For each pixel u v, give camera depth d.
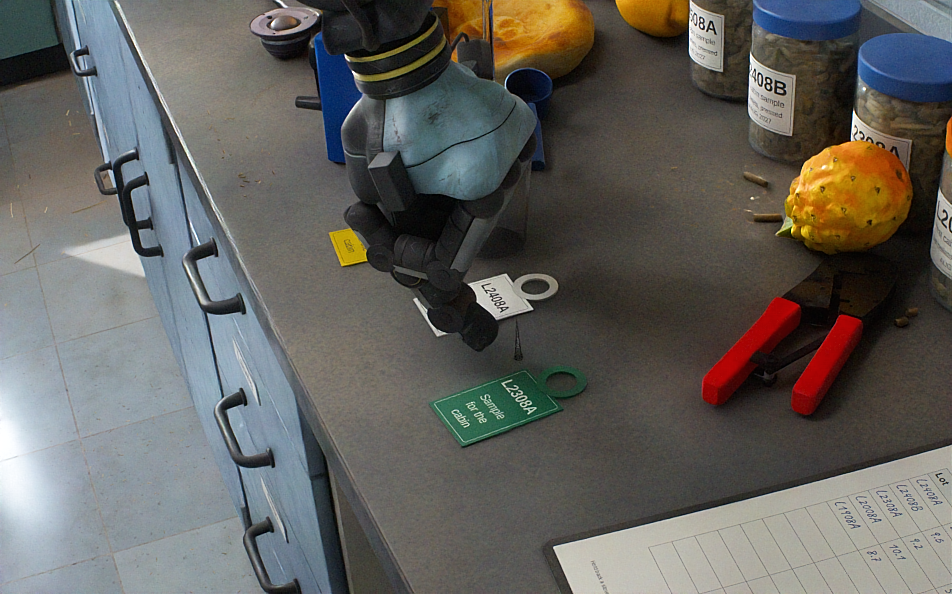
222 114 1.252
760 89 1.105
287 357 0.944
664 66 1.289
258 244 1.063
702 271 1.004
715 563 0.758
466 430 0.868
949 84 0.957
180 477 2.191
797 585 0.740
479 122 0.796
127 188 1.887
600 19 1.386
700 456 0.839
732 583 0.745
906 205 0.958
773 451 0.839
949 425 0.848
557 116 1.213
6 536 2.084
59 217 2.896
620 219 1.068
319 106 1.175
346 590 1.264
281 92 1.283
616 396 0.891
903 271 0.992
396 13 0.761
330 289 1.008
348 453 0.857
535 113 1.164
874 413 0.862
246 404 1.464
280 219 1.092
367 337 0.957
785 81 1.081
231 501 2.141
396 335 0.957
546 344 0.941
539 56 1.231
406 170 0.796
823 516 0.783
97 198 2.954
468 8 1.350
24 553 2.052
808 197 0.974
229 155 1.186
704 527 0.782
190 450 2.246
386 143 0.795
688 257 1.020
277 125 1.227
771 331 0.904
